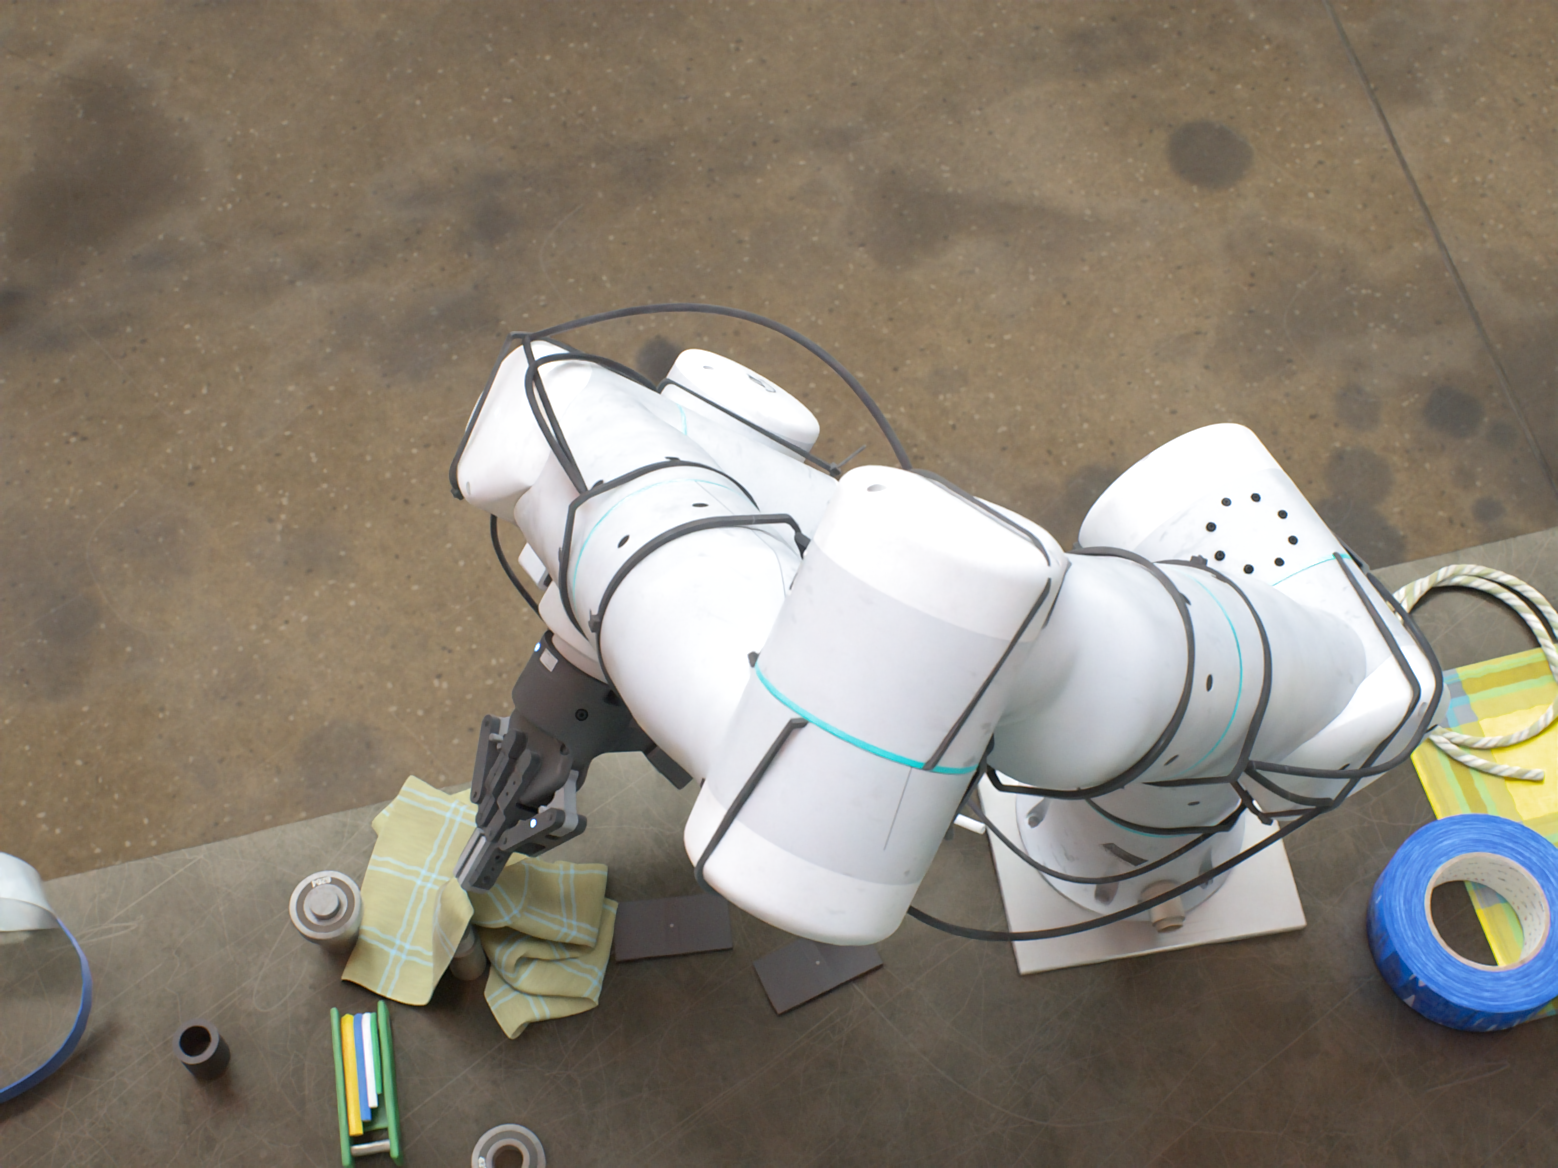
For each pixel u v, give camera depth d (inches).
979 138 116.37
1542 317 112.11
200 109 116.31
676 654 38.78
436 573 104.73
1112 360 110.54
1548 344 111.41
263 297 111.29
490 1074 59.63
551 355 47.64
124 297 111.15
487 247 112.84
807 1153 58.86
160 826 99.00
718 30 119.20
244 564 104.76
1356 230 114.24
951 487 36.75
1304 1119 59.48
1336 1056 60.25
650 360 110.07
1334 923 61.89
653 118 116.57
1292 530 48.12
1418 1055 60.30
